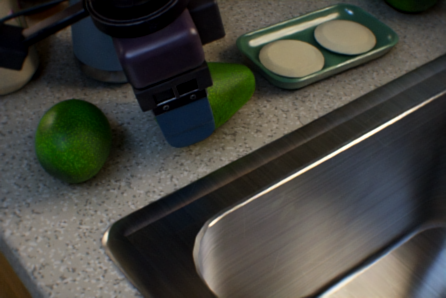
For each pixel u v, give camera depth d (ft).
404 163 2.144
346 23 2.256
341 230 2.101
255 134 1.892
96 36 1.895
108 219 1.644
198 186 1.720
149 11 1.450
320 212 1.963
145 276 1.510
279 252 1.932
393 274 2.307
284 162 1.805
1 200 1.670
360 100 2.004
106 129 1.661
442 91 2.078
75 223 1.629
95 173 1.663
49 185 1.715
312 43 2.203
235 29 2.271
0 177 1.727
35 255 1.552
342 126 1.922
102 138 1.636
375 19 2.252
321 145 1.860
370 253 2.323
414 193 2.305
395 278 2.295
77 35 1.938
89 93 1.991
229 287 1.860
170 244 1.587
